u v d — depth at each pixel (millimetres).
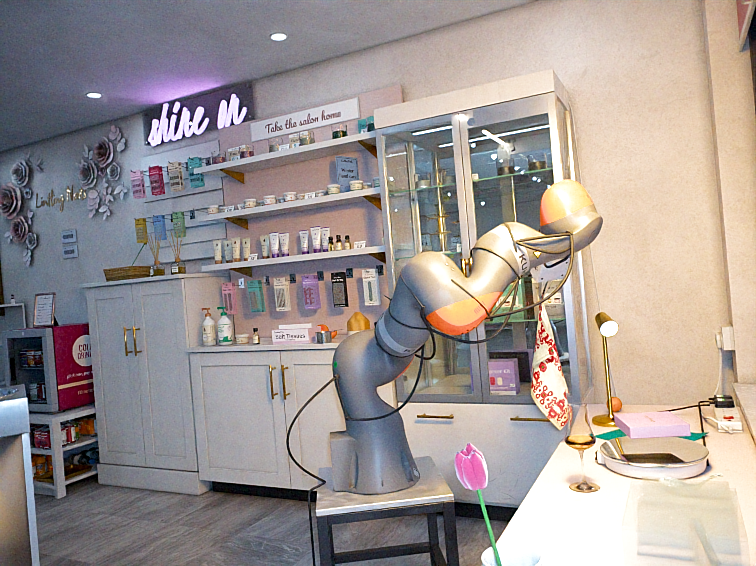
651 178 2566
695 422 1857
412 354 1645
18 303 4540
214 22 2702
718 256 2464
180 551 2527
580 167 2695
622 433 1799
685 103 2500
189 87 3510
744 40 2084
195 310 3317
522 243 1424
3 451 1633
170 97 3657
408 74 3054
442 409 2604
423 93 3021
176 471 3289
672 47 2515
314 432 2886
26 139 4295
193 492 3235
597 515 1231
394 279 2692
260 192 3445
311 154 3152
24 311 4475
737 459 1494
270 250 3426
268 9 2620
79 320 4237
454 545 1601
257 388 3032
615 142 2626
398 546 1945
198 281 3355
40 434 3464
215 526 2768
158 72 3239
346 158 3100
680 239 2524
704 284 2490
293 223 3349
